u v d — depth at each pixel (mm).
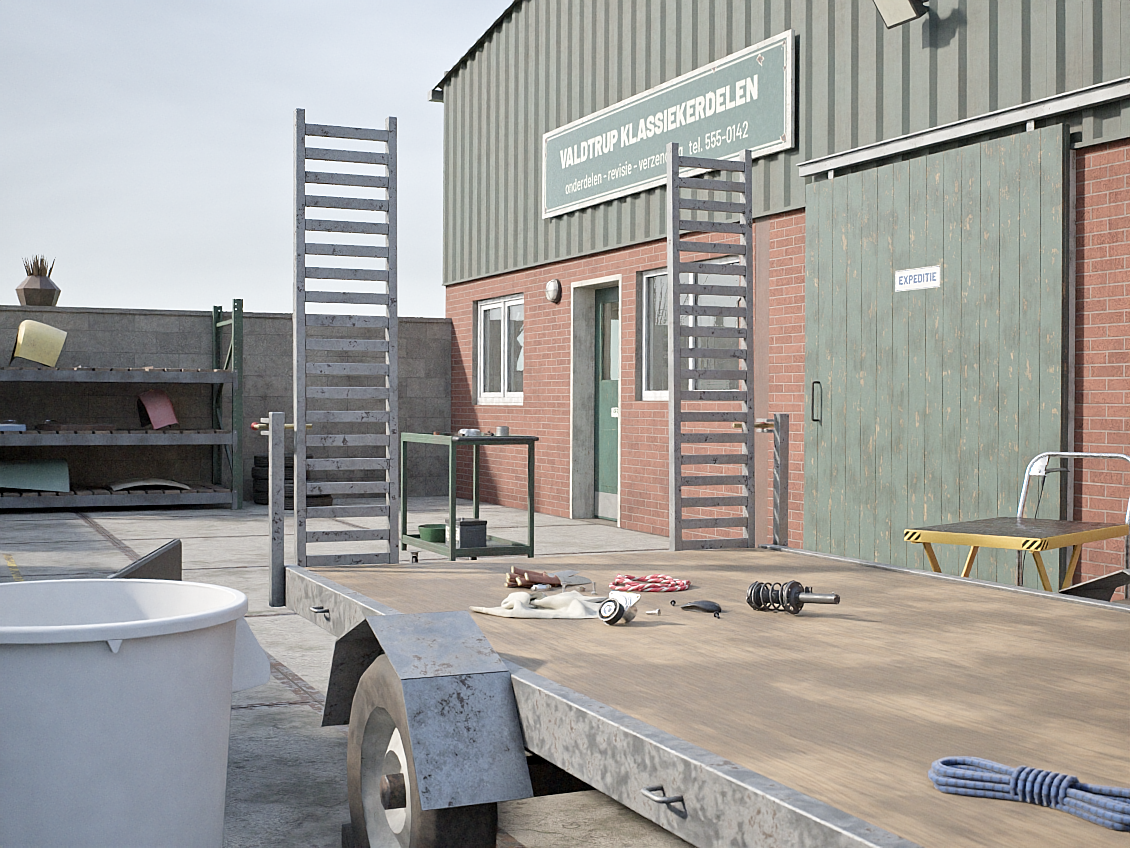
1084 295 6925
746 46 9763
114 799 2002
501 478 14025
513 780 2493
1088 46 6843
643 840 3304
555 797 3664
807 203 8956
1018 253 7208
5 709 1949
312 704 4769
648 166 11007
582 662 2780
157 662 2031
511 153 13694
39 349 12601
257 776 3844
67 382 13633
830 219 8727
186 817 2097
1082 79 6911
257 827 3381
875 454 8313
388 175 4476
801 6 9127
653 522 11084
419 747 2460
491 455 14274
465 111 14962
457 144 15187
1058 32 7039
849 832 1640
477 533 7995
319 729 4405
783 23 9321
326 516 4377
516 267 13550
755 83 9575
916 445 7964
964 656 2857
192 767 2102
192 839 2113
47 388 13646
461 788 2451
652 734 2126
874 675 2656
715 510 10210
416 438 8264
